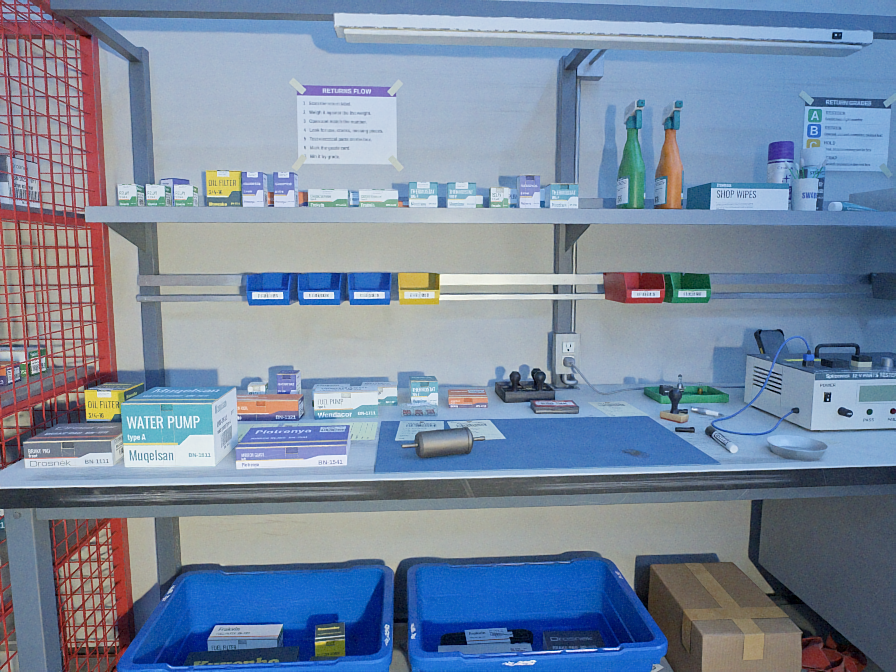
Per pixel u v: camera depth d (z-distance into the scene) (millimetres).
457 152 1783
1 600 1258
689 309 1888
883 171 1881
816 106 1843
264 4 1308
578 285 1854
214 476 1085
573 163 1746
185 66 1703
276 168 1752
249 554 1876
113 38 1470
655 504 1953
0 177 1485
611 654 1390
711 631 1461
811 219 1550
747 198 1557
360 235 1790
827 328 1928
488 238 1818
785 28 1378
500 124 1783
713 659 1455
